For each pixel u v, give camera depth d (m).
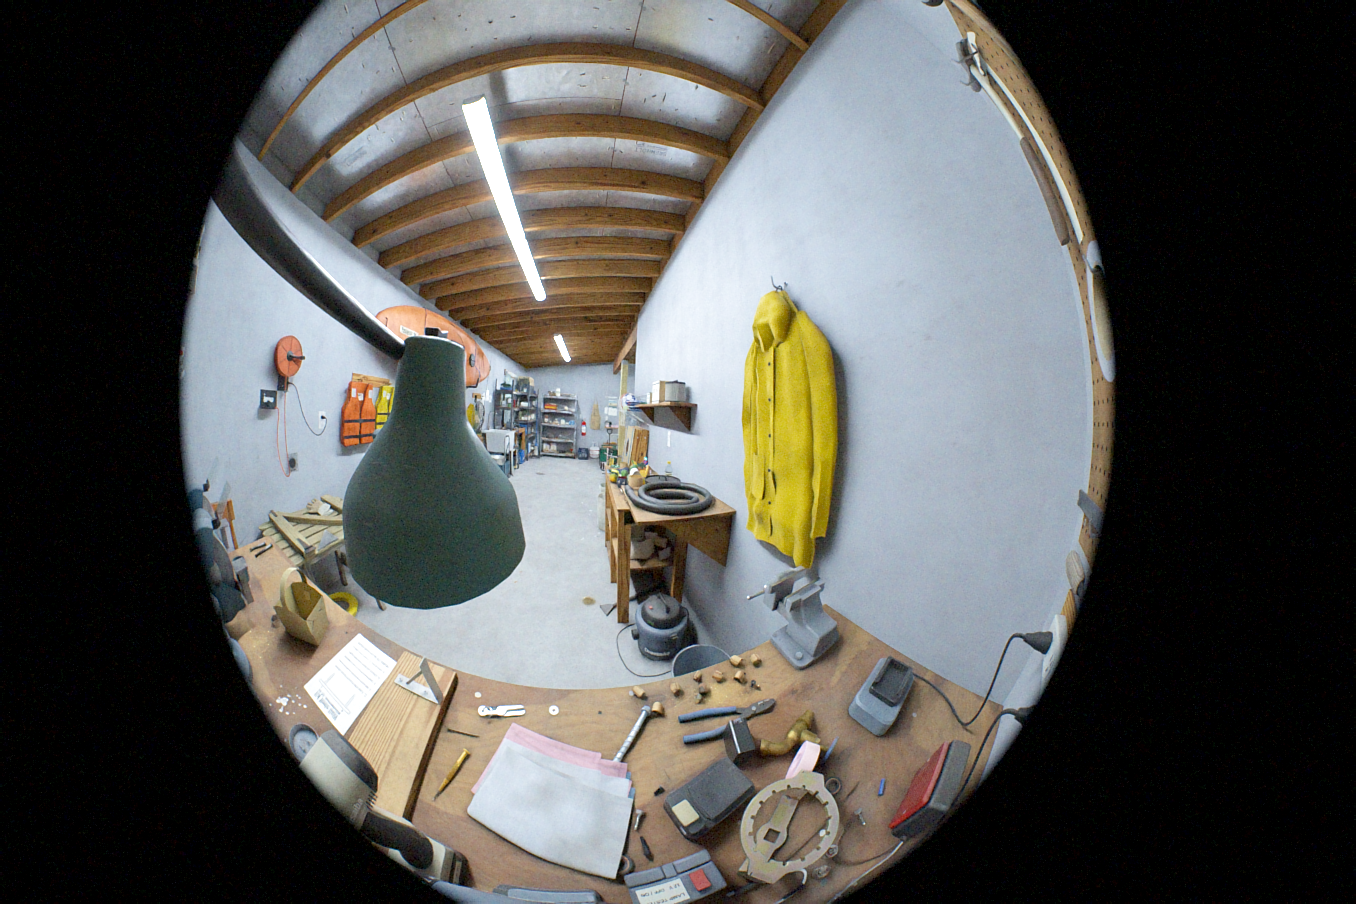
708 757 0.154
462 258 1.735
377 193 0.644
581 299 3.227
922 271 0.266
